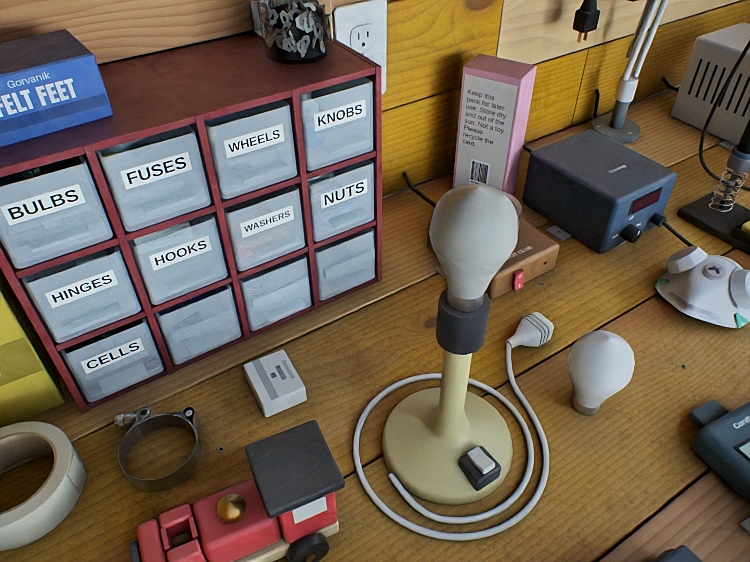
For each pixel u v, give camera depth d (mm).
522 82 732
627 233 759
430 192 887
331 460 452
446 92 833
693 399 604
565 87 969
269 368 610
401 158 854
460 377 482
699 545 494
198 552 430
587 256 774
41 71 440
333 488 436
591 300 713
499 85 748
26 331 551
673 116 1052
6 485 540
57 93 455
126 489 536
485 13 790
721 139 998
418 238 805
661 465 549
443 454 529
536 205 838
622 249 784
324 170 594
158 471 549
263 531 449
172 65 565
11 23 510
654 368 634
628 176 758
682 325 680
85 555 493
